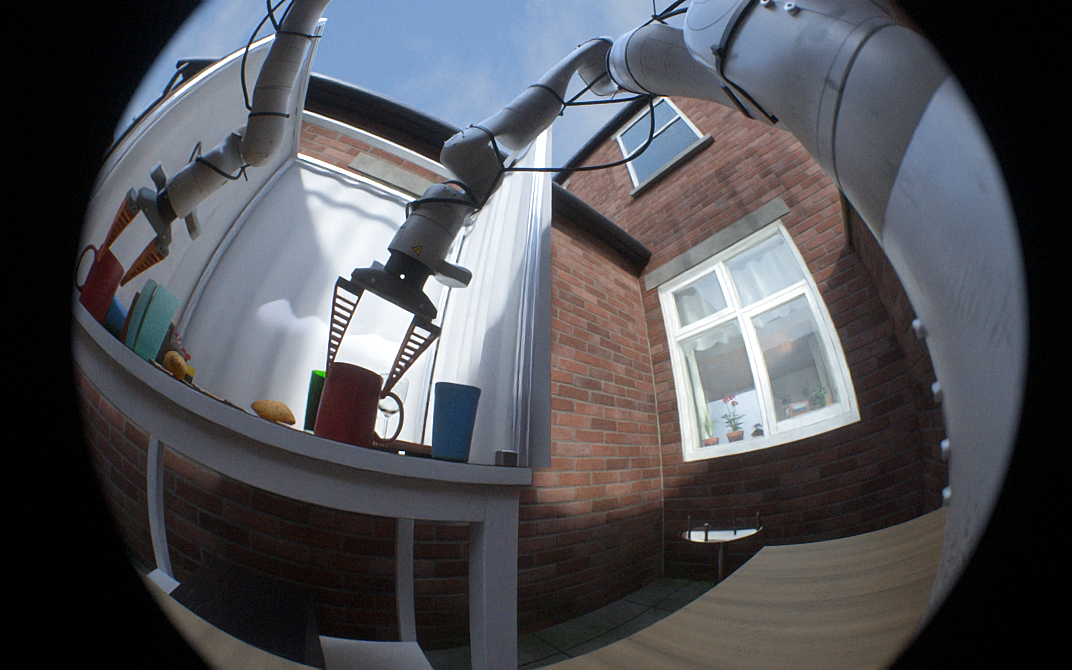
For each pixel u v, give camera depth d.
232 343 0.475
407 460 0.229
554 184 1.796
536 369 0.395
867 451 0.731
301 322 0.645
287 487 0.154
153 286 0.109
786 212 1.411
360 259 0.828
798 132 0.067
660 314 2.150
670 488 1.613
